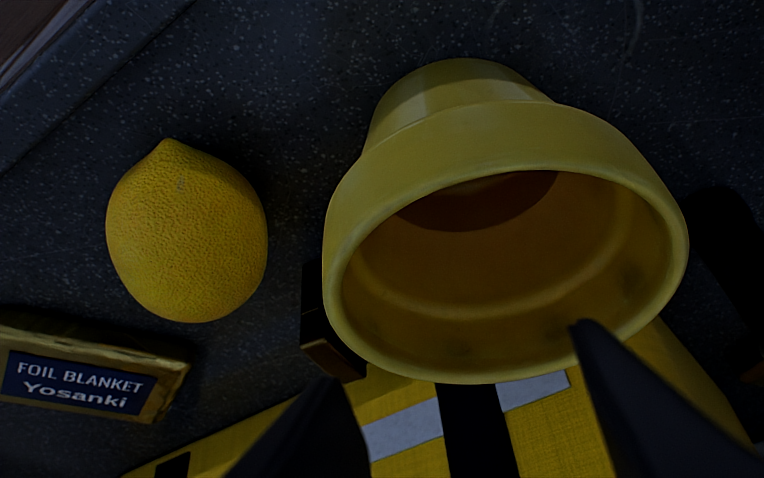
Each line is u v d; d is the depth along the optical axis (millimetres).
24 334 295
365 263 207
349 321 185
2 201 257
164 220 209
